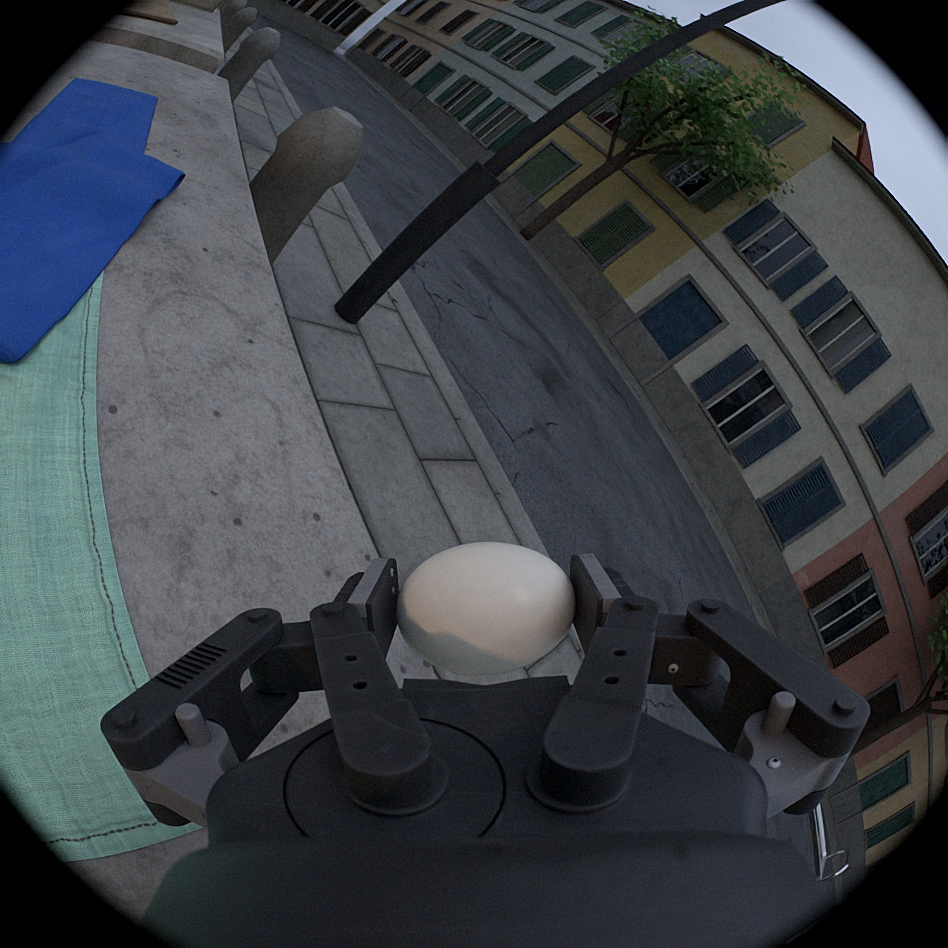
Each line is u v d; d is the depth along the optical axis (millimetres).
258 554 179
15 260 118
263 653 90
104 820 66
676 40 1073
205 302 229
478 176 1544
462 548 136
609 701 62
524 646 122
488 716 69
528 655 125
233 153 349
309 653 98
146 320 187
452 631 120
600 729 53
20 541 94
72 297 146
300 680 98
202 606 146
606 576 125
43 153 123
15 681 69
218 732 65
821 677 61
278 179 891
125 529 135
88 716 86
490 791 51
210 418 195
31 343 118
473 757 59
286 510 204
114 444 146
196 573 151
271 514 196
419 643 125
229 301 246
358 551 225
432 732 64
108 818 67
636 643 78
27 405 114
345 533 225
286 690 97
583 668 72
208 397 200
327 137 833
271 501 200
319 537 211
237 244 281
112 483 139
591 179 9300
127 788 81
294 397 250
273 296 284
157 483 156
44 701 75
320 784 51
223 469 187
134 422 159
